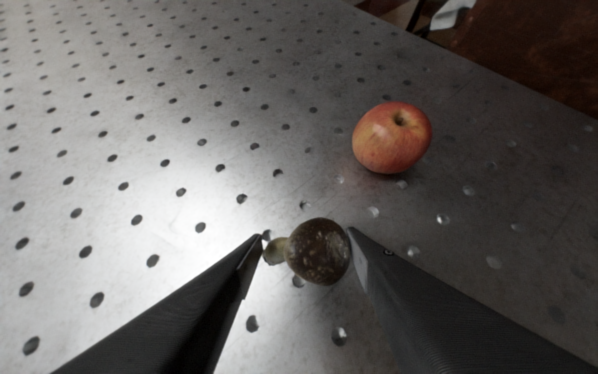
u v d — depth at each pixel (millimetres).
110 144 214
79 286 148
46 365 127
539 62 278
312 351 127
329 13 345
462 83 248
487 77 253
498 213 167
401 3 1959
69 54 306
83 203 181
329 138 211
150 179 192
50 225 172
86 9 376
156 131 222
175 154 206
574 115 218
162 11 365
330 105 235
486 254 152
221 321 54
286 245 73
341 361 124
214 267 68
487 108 227
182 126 225
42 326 137
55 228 170
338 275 76
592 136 204
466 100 234
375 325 133
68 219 174
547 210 168
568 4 231
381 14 1861
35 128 229
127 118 233
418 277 53
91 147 213
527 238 157
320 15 343
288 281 147
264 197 180
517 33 278
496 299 138
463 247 155
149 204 179
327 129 217
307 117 227
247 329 134
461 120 219
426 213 169
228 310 58
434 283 50
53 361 128
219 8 365
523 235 158
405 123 141
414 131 131
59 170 199
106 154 208
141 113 236
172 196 182
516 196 174
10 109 245
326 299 141
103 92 257
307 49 293
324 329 132
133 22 347
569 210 167
